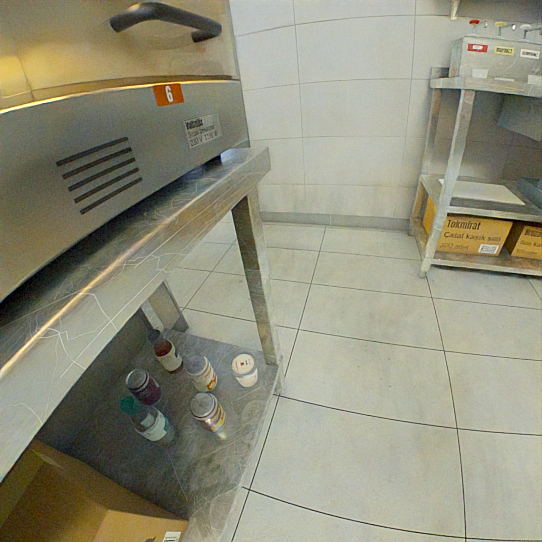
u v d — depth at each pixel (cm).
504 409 64.3
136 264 15.9
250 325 109.1
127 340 78.5
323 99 124.8
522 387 68.0
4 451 8.0
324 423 72.9
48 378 10.4
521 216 83.9
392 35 95.5
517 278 108.7
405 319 100.8
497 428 60.6
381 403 75.1
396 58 101.4
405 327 97.6
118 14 11.6
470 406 68.1
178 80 30.7
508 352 79.5
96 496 26.2
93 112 13.3
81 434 56.7
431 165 127.4
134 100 16.1
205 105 24.6
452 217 102.2
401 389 77.6
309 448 67.5
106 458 51.8
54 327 10.8
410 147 125.6
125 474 48.9
